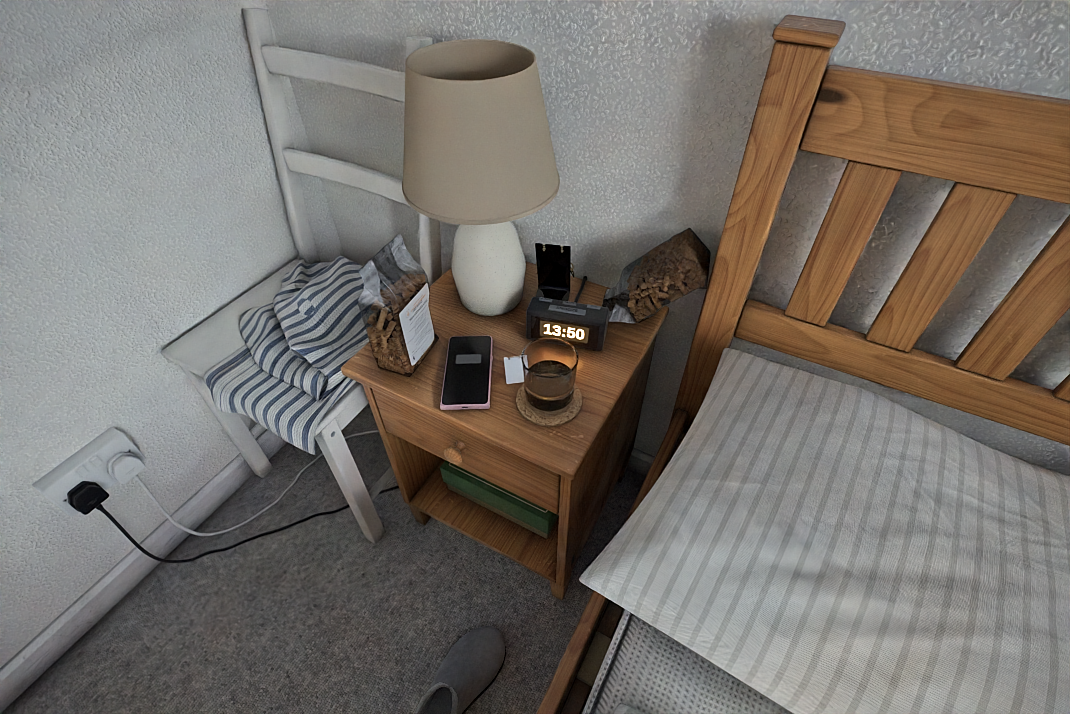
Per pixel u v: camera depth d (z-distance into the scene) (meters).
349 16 0.935
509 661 1.063
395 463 1.073
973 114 0.569
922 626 0.492
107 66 0.825
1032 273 0.638
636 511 0.632
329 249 1.352
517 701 1.015
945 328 0.784
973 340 0.723
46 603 1.023
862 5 0.603
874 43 0.619
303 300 1.050
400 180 0.996
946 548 0.537
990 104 0.557
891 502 0.576
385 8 0.891
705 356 0.930
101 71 0.821
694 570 0.556
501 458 0.843
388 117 1.037
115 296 0.947
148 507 1.147
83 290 0.899
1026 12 0.546
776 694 0.515
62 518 0.996
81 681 1.039
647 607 0.560
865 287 0.802
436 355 0.885
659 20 0.709
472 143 0.689
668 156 0.820
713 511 0.592
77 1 0.769
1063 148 0.552
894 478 0.597
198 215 1.028
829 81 0.611
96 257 0.900
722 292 0.833
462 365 0.855
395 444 1.045
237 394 0.944
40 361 0.879
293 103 1.126
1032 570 0.521
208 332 1.071
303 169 1.098
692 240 0.851
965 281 0.732
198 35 0.922
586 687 0.767
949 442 0.649
